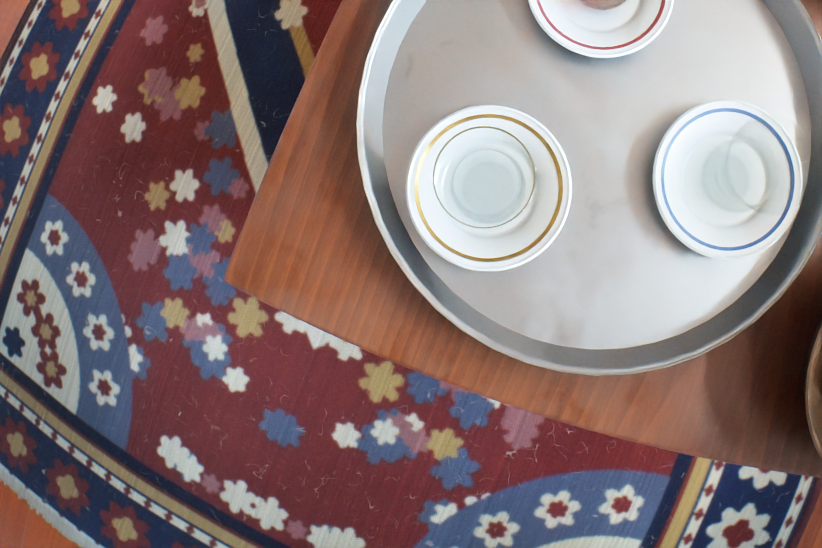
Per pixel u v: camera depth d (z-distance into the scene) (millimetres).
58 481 648
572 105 444
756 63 453
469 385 373
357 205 422
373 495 683
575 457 705
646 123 438
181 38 949
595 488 685
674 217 397
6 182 847
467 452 711
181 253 816
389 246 383
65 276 792
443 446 714
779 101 441
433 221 402
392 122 441
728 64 454
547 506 677
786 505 650
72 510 628
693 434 354
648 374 373
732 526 647
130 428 703
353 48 468
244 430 715
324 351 766
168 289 793
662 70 453
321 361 760
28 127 887
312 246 411
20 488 629
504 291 395
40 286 782
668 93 446
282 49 940
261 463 696
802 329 379
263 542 644
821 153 414
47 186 848
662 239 406
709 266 397
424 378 753
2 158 862
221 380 743
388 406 737
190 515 653
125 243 818
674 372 372
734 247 387
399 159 431
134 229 827
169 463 685
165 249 817
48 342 746
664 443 352
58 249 808
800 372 366
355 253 409
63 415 699
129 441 694
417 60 459
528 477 695
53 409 701
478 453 710
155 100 908
